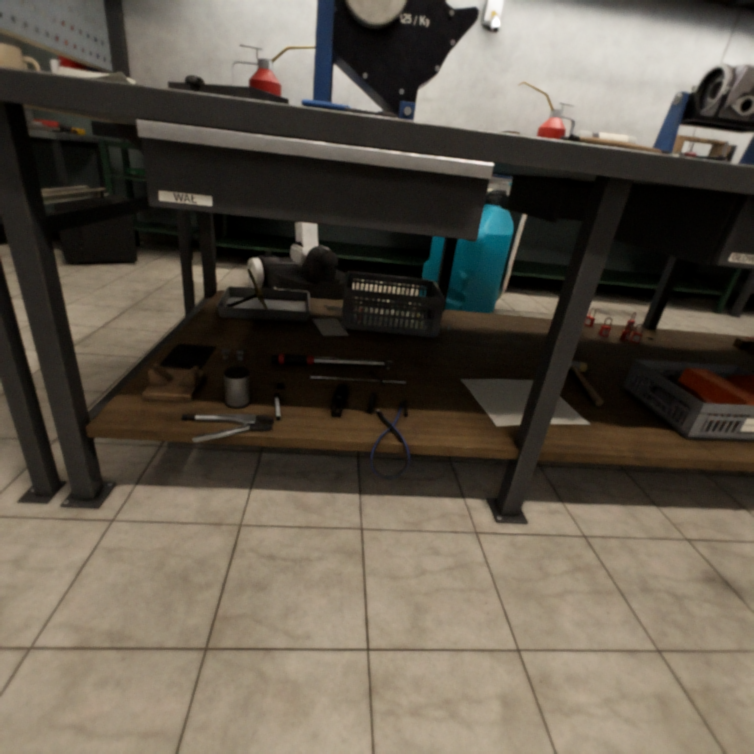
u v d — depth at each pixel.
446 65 1.198
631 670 0.833
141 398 1.112
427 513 1.157
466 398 1.309
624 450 1.138
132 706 0.693
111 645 0.772
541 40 1.186
